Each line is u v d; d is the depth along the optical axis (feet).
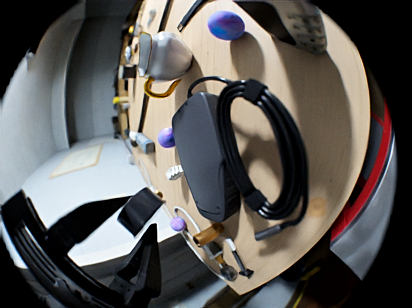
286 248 0.278
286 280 2.083
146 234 0.372
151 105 0.969
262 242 0.363
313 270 1.391
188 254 1.483
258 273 0.384
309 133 0.195
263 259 0.361
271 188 0.315
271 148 0.293
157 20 0.561
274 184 0.305
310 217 0.215
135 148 2.113
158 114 0.872
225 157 0.323
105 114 6.790
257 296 1.949
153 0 0.485
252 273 0.394
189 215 0.796
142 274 0.219
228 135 0.296
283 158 0.196
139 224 0.298
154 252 0.303
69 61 3.004
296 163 0.177
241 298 1.971
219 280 2.710
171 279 1.681
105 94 6.178
